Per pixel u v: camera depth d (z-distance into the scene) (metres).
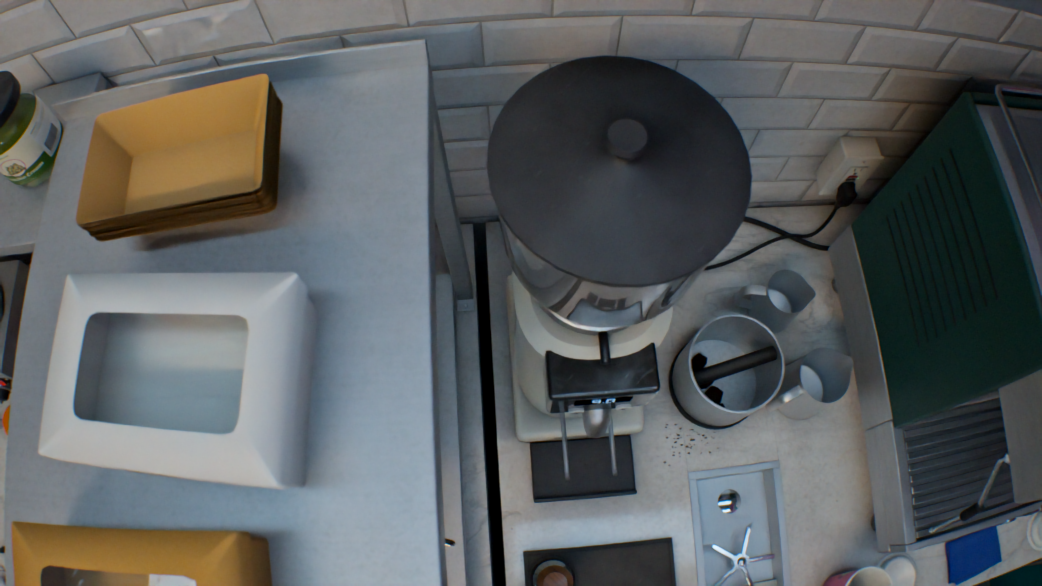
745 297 1.057
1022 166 0.573
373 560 0.419
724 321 0.938
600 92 0.501
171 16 0.611
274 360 0.406
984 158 0.587
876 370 0.870
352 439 0.450
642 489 0.952
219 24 0.634
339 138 0.540
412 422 0.454
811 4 0.653
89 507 0.429
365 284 0.492
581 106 0.496
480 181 1.000
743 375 1.003
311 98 0.557
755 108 0.848
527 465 0.970
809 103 0.837
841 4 0.650
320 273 0.496
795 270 1.073
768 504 0.969
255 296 0.422
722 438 0.975
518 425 0.950
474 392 1.012
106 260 0.505
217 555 0.360
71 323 0.417
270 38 0.672
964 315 0.648
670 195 0.466
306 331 0.453
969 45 0.693
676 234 0.457
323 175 0.527
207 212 0.487
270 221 0.513
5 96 0.509
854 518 0.917
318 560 0.419
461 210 1.083
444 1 0.646
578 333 0.676
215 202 0.443
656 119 0.490
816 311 1.045
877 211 0.845
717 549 0.922
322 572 0.416
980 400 0.827
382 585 0.413
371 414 0.456
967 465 0.794
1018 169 0.571
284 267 0.499
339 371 0.468
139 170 0.495
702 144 0.483
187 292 0.424
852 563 0.891
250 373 0.403
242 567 0.363
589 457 0.952
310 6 0.631
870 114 0.857
